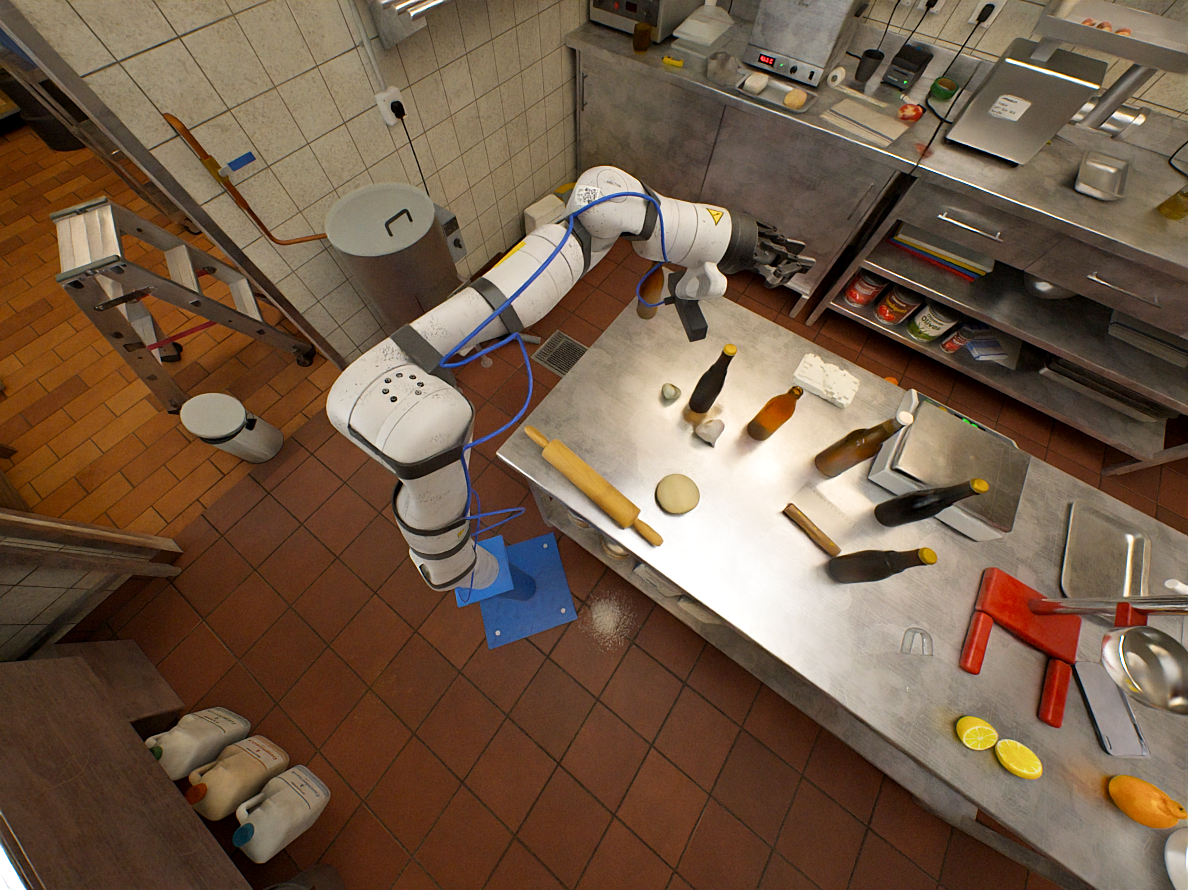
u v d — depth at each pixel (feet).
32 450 6.231
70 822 2.443
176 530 5.728
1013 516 2.624
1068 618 2.558
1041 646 2.504
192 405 5.238
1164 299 4.391
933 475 2.742
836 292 6.619
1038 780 2.267
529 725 4.788
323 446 6.306
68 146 9.439
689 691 4.951
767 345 3.566
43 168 9.270
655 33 5.752
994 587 2.635
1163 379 5.131
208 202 3.772
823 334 7.358
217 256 8.063
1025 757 2.232
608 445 3.137
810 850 4.327
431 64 4.727
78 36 2.719
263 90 3.652
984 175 4.658
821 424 3.234
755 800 4.506
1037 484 3.032
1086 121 4.273
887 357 7.145
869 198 5.476
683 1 5.756
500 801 4.482
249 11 3.309
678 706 4.883
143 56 2.993
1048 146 4.928
